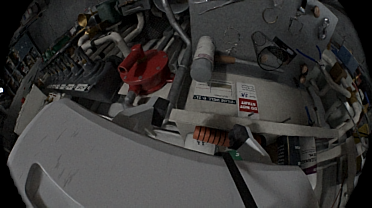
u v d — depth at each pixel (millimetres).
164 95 409
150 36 1246
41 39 912
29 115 229
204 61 284
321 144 175
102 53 674
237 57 414
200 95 384
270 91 367
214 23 316
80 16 403
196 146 276
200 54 301
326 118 320
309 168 129
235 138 90
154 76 359
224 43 376
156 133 598
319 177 266
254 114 289
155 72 356
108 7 512
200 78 309
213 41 369
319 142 170
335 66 164
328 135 135
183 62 405
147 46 1189
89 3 698
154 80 390
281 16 198
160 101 83
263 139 201
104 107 763
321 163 325
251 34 308
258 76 408
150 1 562
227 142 216
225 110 347
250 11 236
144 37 1266
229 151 286
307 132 162
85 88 350
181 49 1051
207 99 373
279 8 175
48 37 968
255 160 67
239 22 285
